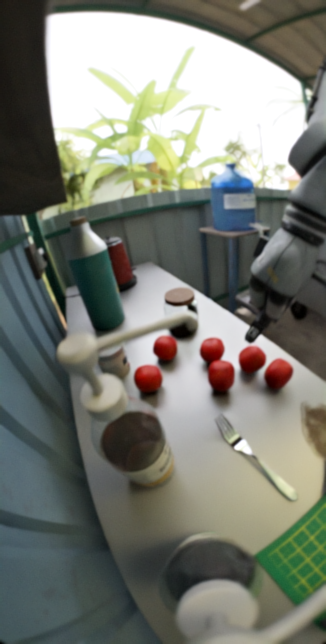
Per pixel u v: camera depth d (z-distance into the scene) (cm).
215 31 46.6
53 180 27.8
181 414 36.1
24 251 76.5
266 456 25.8
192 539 11.5
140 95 225.6
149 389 38.9
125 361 45.3
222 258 155.2
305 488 19.1
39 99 5.6
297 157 14.2
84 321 70.7
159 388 40.6
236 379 40.8
